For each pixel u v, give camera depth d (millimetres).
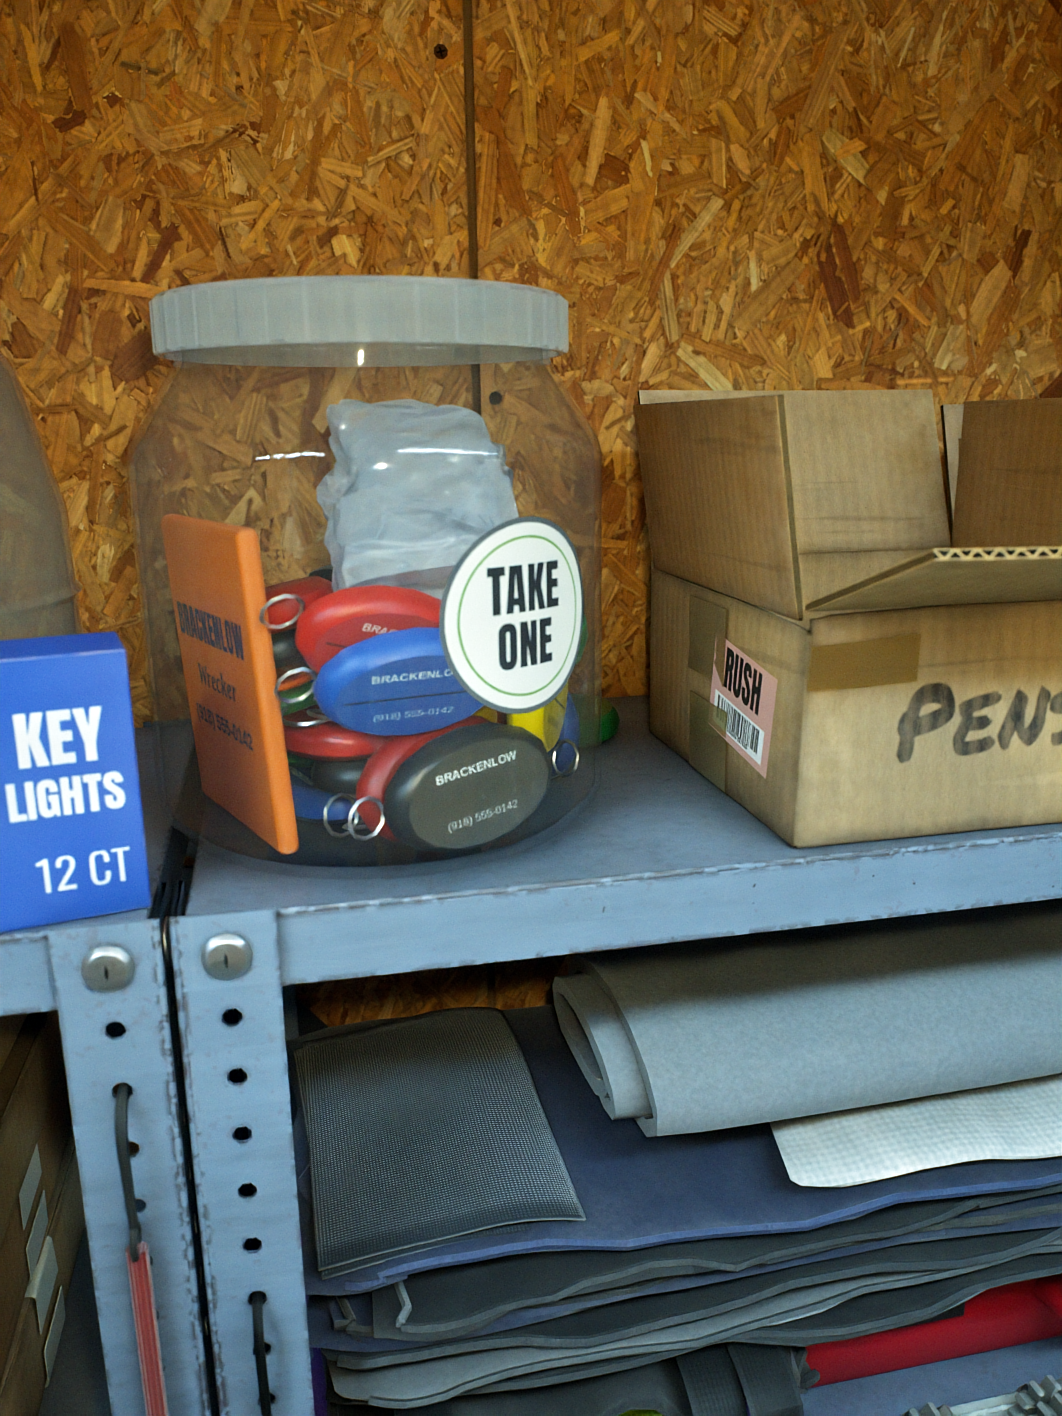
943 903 470
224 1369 443
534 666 434
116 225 616
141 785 555
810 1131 564
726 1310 526
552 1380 511
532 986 776
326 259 643
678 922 445
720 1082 535
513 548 418
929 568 360
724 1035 553
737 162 679
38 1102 579
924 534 646
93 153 605
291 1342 447
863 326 720
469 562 409
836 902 459
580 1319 524
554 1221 518
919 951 606
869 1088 546
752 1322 535
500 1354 513
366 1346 493
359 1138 562
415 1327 487
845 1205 535
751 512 464
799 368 717
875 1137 555
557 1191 530
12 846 387
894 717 455
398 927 421
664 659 603
